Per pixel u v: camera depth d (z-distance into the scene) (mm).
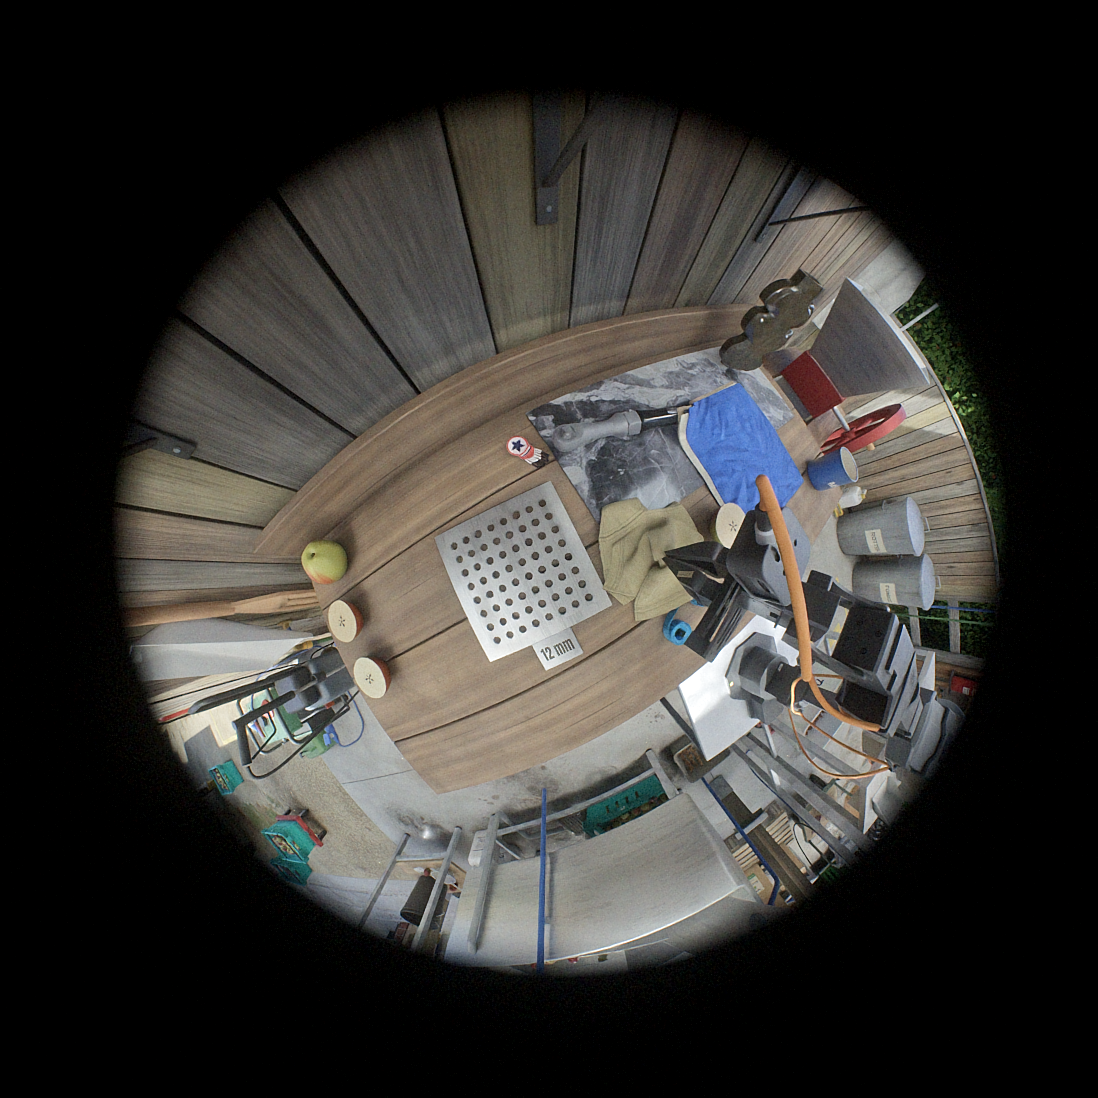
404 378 211
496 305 186
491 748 255
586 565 296
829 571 1199
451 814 855
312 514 233
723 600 162
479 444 322
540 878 394
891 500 868
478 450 321
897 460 735
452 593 290
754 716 410
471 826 842
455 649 278
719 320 310
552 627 283
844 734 951
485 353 246
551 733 263
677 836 428
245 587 246
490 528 305
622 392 341
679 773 961
